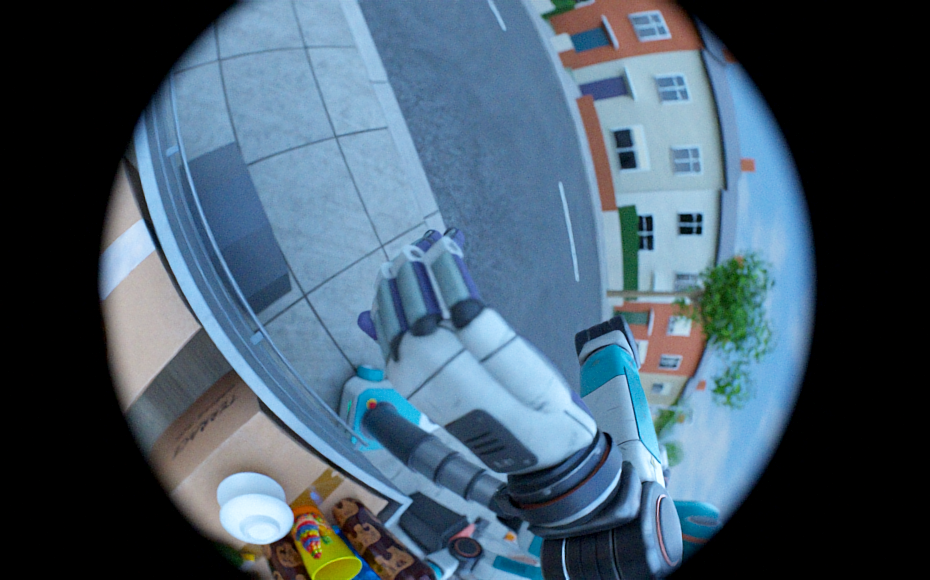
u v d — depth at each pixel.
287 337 0.827
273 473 0.215
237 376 0.326
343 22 0.781
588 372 0.238
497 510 0.460
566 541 0.076
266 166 0.713
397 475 1.220
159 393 0.221
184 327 0.177
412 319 0.106
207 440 0.175
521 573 0.302
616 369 0.197
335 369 0.989
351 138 0.995
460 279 0.100
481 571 0.326
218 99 0.471
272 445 0.226
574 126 5.336
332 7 0.691
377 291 0.137
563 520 0.069
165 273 0.155
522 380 0.088
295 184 0.823
